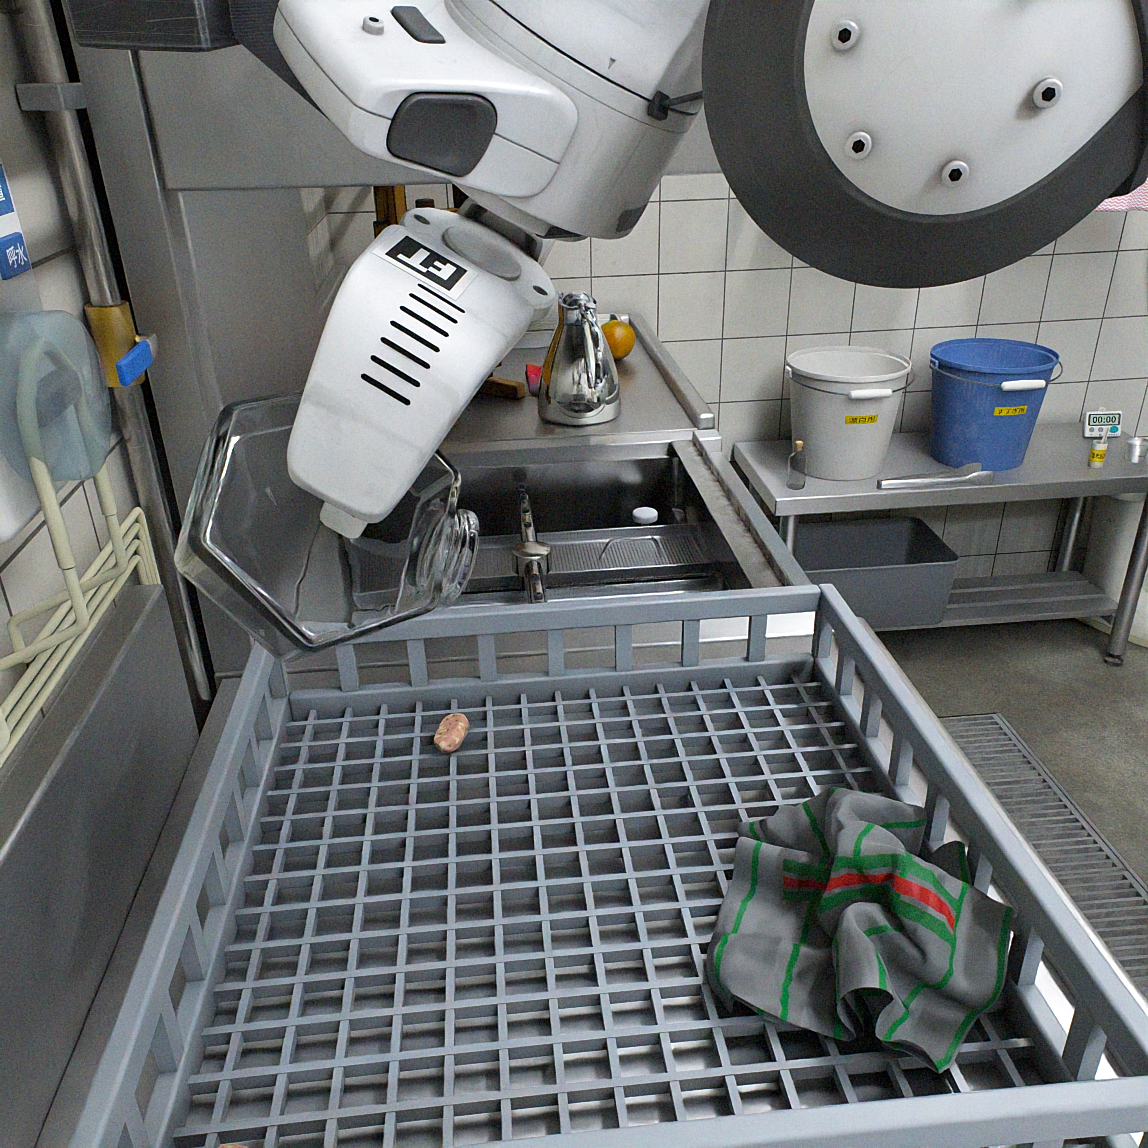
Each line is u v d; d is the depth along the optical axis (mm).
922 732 695
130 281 806
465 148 299
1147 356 2425
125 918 692
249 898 707
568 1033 602
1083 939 531
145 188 777
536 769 801
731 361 2327
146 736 753
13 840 547
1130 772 2063
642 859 731
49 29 683
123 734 708
